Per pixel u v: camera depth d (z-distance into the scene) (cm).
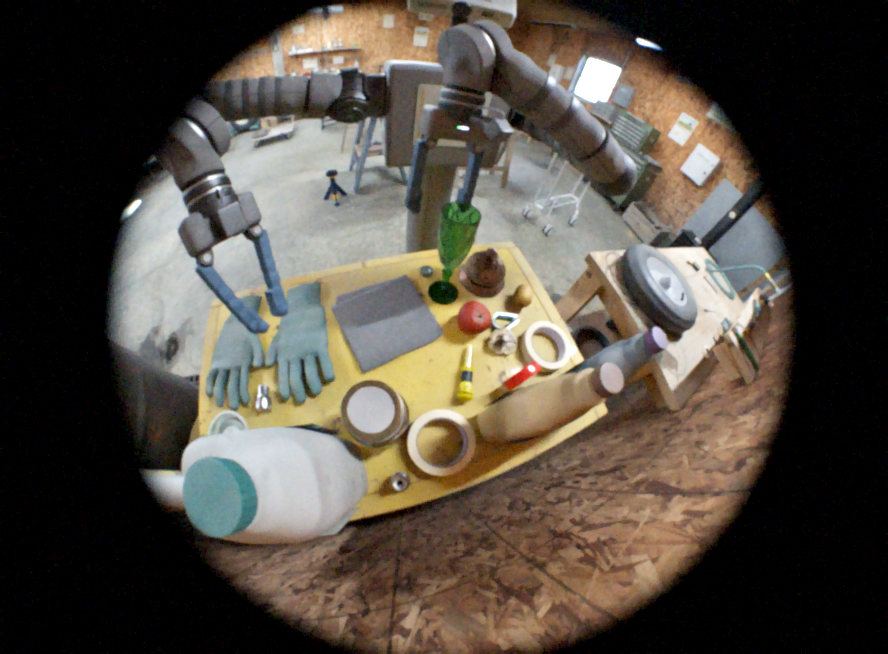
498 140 23.8
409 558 34.1
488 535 36.6
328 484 16.0
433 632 13.5
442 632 13.4
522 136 402.4
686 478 21.9
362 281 49.8
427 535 44.8
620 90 223.8
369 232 185.0
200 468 7.5
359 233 183.0
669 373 54.3
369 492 31.1
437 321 47.4
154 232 151.1
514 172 287.8
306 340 39.5
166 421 44.4
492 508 51.5
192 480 7.1
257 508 8.8
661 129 206.7
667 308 55.7
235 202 18.5
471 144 31.1
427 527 50.5
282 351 37.8
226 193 18.1
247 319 24.5
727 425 25.2
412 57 329.1
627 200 273.8
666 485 23.8
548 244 215.1
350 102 36.8
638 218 262.8
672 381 53.1
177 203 178.6
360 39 263.4
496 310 51.6
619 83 223.2
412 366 42.7
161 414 43.2
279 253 161.6
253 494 8.7
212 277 19.7
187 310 122.8
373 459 33.9
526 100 23.2
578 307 87.6
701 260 103.5
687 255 99.0
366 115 42.7
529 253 202.7
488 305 51.9
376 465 33.5
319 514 12.3
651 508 21.2
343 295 46.8
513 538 32.0
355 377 39.9
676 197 231.2
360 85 35.8
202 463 7.7
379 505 30.3
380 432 25.0
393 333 44.3
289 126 276.0
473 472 35.3
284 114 33.9
